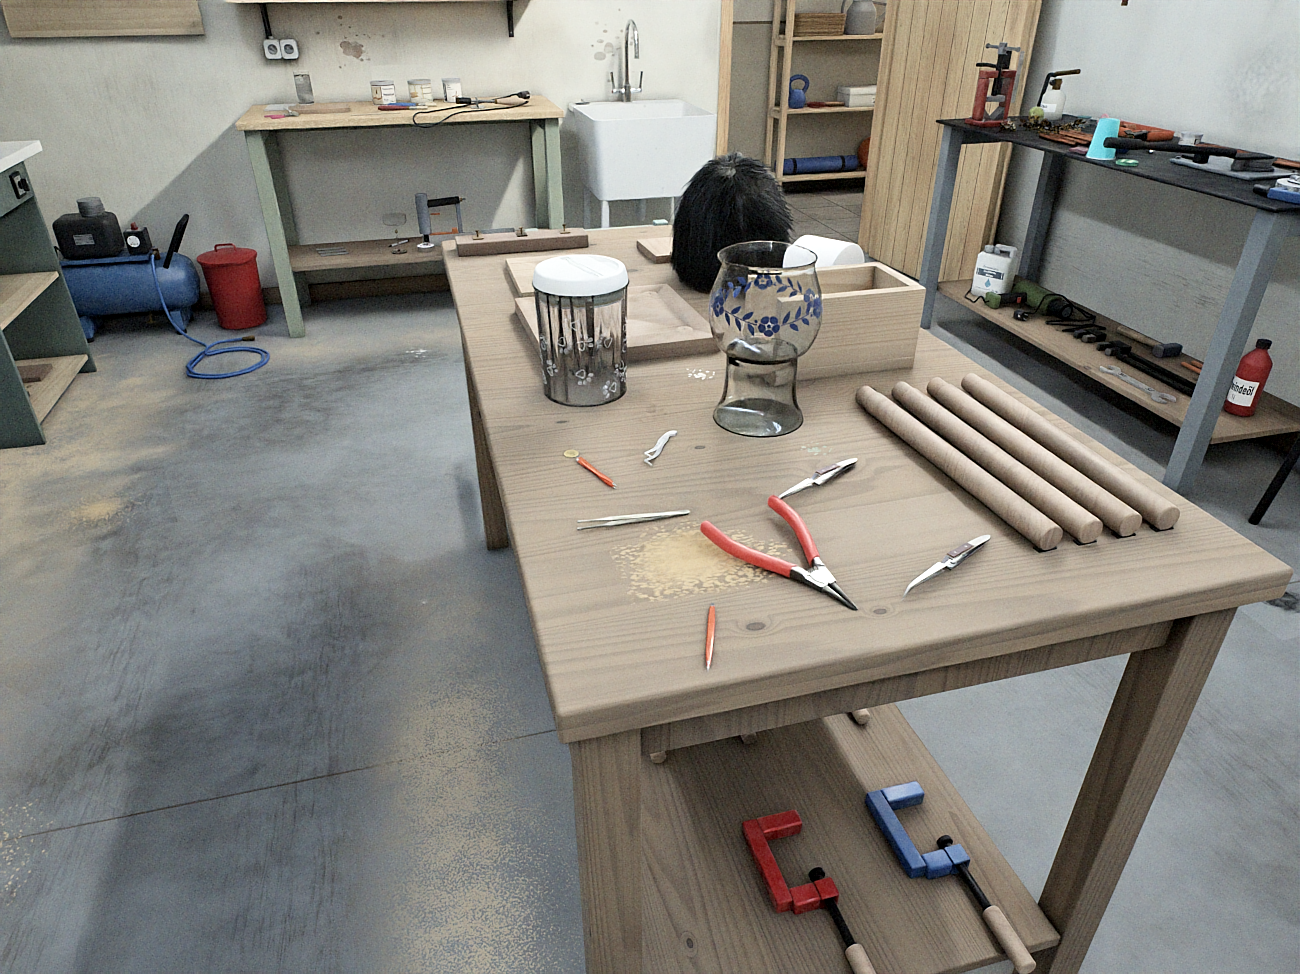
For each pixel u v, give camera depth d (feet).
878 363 4.535
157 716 6.245
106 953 4.734
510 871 5.160
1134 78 10.942
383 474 9.252
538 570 3.046
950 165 11.748
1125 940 4.783
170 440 9.939
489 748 5.976
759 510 3.382
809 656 2.659
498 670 6.648
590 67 13.563
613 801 2.799
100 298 12.286
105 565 7.841
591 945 3.165
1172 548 3.152
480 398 4.290
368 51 12.677
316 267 12.515
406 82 13.002
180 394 11.026
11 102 11.875
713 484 3.554
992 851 4.516
